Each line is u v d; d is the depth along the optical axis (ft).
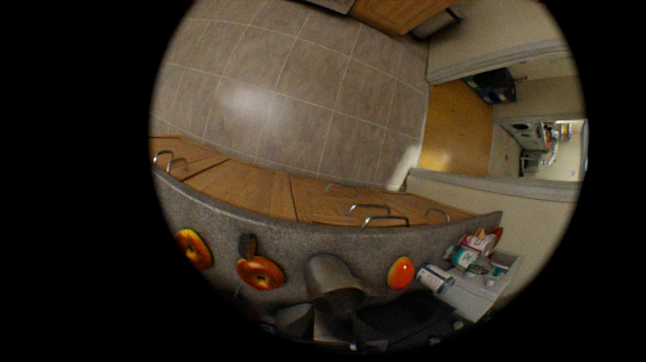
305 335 0.187
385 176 4.590
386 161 4.607
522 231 1.712
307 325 0.244
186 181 0.815
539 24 1.673
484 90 6.427
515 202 2.099
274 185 1.937
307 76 3.701
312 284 0.601
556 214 1.164
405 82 4.941
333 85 3.983
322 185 2.972
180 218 0.435
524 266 1.253
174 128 2.039
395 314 0.866
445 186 3.731
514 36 2.493
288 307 0.669
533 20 1.814
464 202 3.136
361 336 0.224
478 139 6.884
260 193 1.539
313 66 3.758
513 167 10.111
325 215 1.523
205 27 2.229
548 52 1.715
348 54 4.151
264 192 1.619
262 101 3.248
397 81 4.810
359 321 0.321
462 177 3.364
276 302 0.665
